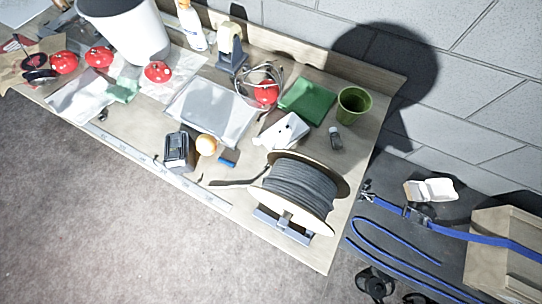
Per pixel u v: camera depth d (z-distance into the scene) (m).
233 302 1.315
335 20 0.732
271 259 1.411
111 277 1.382
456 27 0.585
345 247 0.985
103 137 0.794
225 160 0.729
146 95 0.877
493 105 0.706
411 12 0.607
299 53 0.899
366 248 0.982
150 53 0.891
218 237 1.474
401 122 0.963
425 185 1.071
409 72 0.754
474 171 0.990
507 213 0.857
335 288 1.337
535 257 0.780
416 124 0.930
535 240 0.805
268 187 0.486
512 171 0.885
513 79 0.619
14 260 1.433
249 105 0.816
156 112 0.840
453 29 0.592
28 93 0.892
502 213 0.877
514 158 0.830
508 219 0.842
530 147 0.762
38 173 1.695
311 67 0.928
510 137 0.768
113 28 0.753
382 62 0.773
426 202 1.066
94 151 1.770
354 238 1.001
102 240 1.478
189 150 0.696
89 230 1.507
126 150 0.770
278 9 0.803
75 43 0.986
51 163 1.730
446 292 0.906
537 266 0.769
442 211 1.046
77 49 0.969
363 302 1.304
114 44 0.834
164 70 0.854
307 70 0.921
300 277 1.365
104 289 1.355
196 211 1.550
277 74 0.914
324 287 1.340
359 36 0.736
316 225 0.478
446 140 0.921
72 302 1.328
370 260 0.961
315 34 0.813
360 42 0.752
